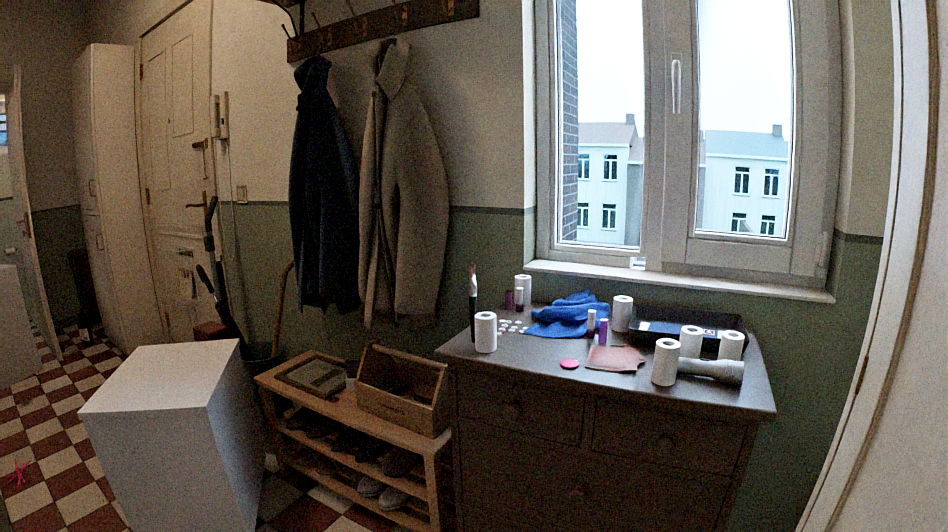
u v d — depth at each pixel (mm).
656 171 1064
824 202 875
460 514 992
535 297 1203
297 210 1334
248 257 1827
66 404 1764
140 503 968
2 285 1815
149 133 2165
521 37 1058
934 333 262
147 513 981
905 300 314
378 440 1397
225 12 1611
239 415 1296
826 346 859
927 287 282
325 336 1669
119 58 2040
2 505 993
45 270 2673
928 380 259
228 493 1059
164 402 979
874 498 301
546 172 1204
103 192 2104
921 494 227
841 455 399
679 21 928
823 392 876
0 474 1142
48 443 1424
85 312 2819
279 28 1461
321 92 1279
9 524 929
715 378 695
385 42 1154
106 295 2316
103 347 2528
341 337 1622
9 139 2139
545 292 1186
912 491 241
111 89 2039
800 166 874
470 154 1202
